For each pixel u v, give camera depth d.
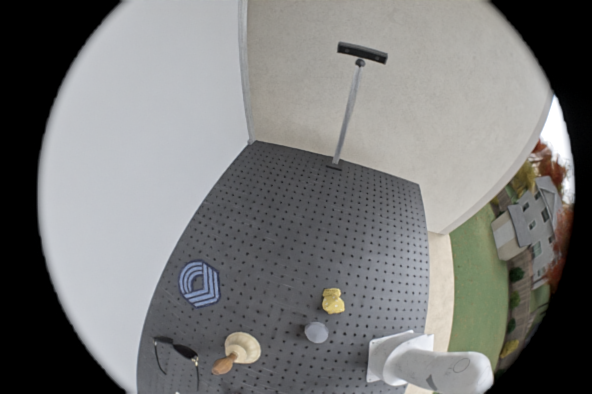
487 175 0.661
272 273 0.365
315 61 0.577
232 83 0.401
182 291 0.285
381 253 0.402
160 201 0.288
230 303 0.297
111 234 0.151
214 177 0.488
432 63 0.402
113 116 0.114
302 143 0.982
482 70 0.269
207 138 0.399
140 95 0.152
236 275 0.341
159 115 0.219
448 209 1.039
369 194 0.524
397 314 0.297
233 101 0.446
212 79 0.318
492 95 0.322
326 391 0.172
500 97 0.291
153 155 0.239
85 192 0.087
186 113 0.290
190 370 0.154
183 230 0.387
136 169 0.203
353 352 0.243
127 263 0.188
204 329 0.243
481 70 0.273
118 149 0.148
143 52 0.102
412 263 0.383
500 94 0.280
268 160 0.583
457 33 0.212
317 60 0.572
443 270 1.083
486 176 0.671
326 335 0.251
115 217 0.163
